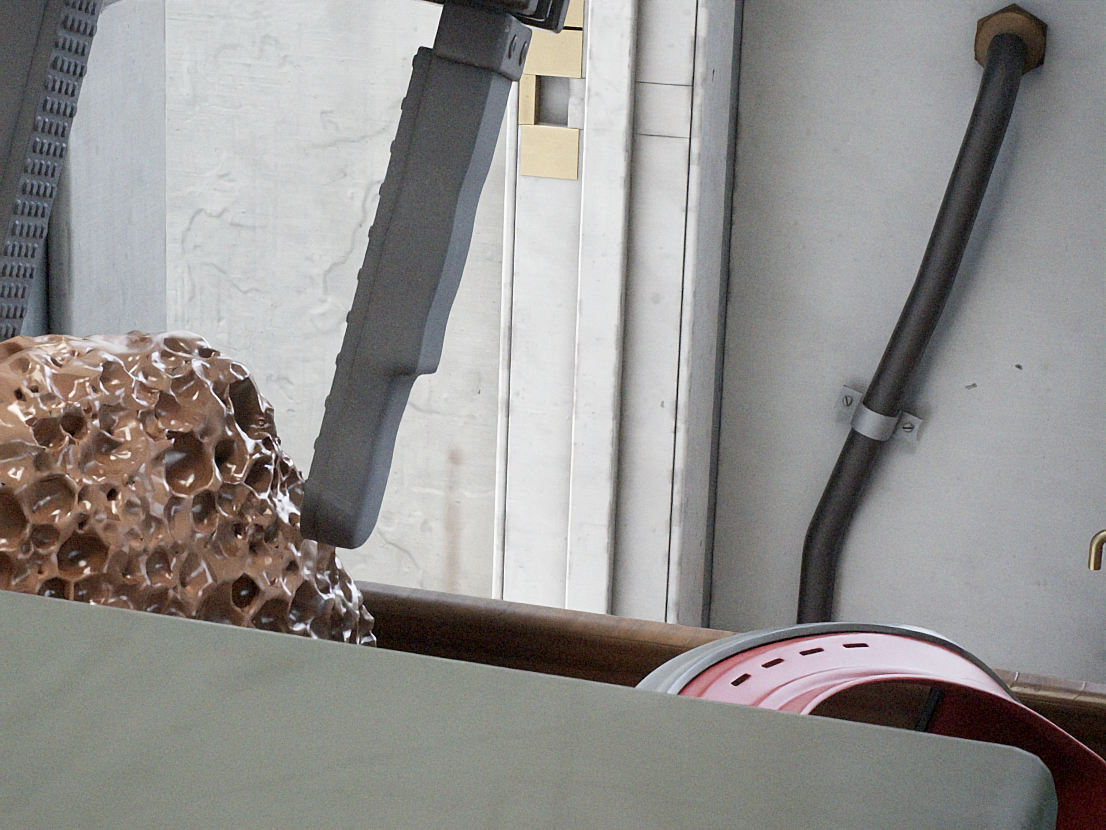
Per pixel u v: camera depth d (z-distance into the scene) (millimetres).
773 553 1814
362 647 250
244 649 249
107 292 839
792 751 230
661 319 1656
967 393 1742
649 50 1614
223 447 552
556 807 219
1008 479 1748
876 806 220
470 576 1832
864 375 1761
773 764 227
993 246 1712
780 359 1777
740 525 1816
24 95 554
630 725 234
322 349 1824
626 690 241
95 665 245
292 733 232
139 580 527
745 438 1799
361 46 1758
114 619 255
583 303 1655
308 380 1834
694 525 1722
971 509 1761
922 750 230
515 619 635
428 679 243
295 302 1822
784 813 219
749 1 1722
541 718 235
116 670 244
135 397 537
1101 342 1706
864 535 1790
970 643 1785
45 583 519
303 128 1787
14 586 514
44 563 519
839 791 222
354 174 1783
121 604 527
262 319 1833
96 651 248
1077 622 1758
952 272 1684
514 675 244
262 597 550
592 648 629
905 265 1734
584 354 1663
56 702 237
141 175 853
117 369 539
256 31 1780
